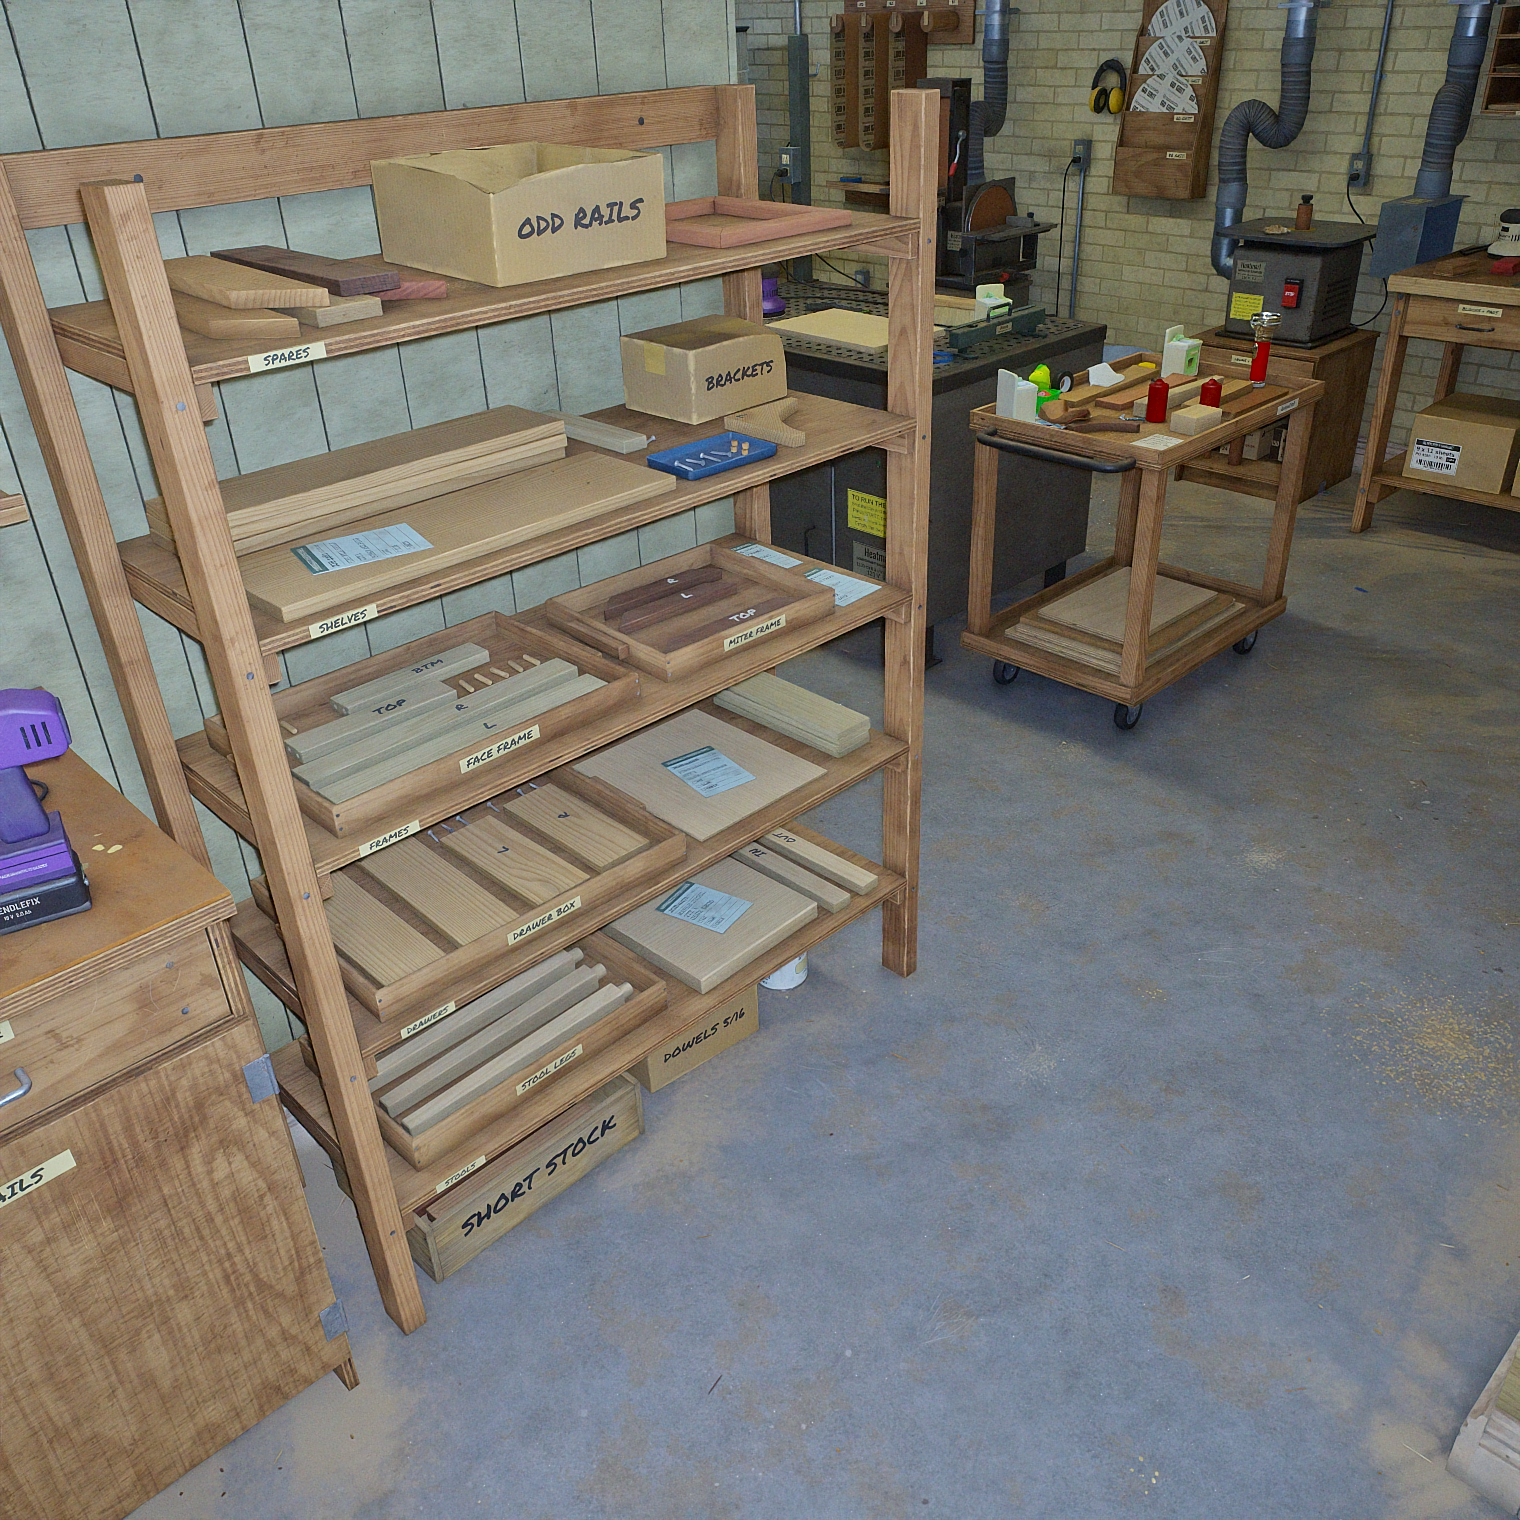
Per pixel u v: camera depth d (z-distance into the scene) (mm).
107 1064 1500
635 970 2300
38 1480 1603
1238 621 3790
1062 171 5770
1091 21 5429
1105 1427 1866
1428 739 3481
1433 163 4444
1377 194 4902
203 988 1554
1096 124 5579
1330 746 3468
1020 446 3247
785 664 4002
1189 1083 2437
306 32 1751
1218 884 2963
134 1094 1516
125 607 1746
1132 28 5320
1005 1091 2436
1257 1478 1796
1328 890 2929
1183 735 3545
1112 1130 2345
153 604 1697
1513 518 4828
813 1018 2626
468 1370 1980
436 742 1834
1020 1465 1823
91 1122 1490
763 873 2623
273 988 1974
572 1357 1992
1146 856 3067
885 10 6079
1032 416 3377
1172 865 3032
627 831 2182
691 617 2215
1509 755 3397
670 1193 2257
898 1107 2411
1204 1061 2485
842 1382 1941
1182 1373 1934
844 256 6815
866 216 2025
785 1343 2000
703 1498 1799
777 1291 2080
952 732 3604
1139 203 5574
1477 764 3365
